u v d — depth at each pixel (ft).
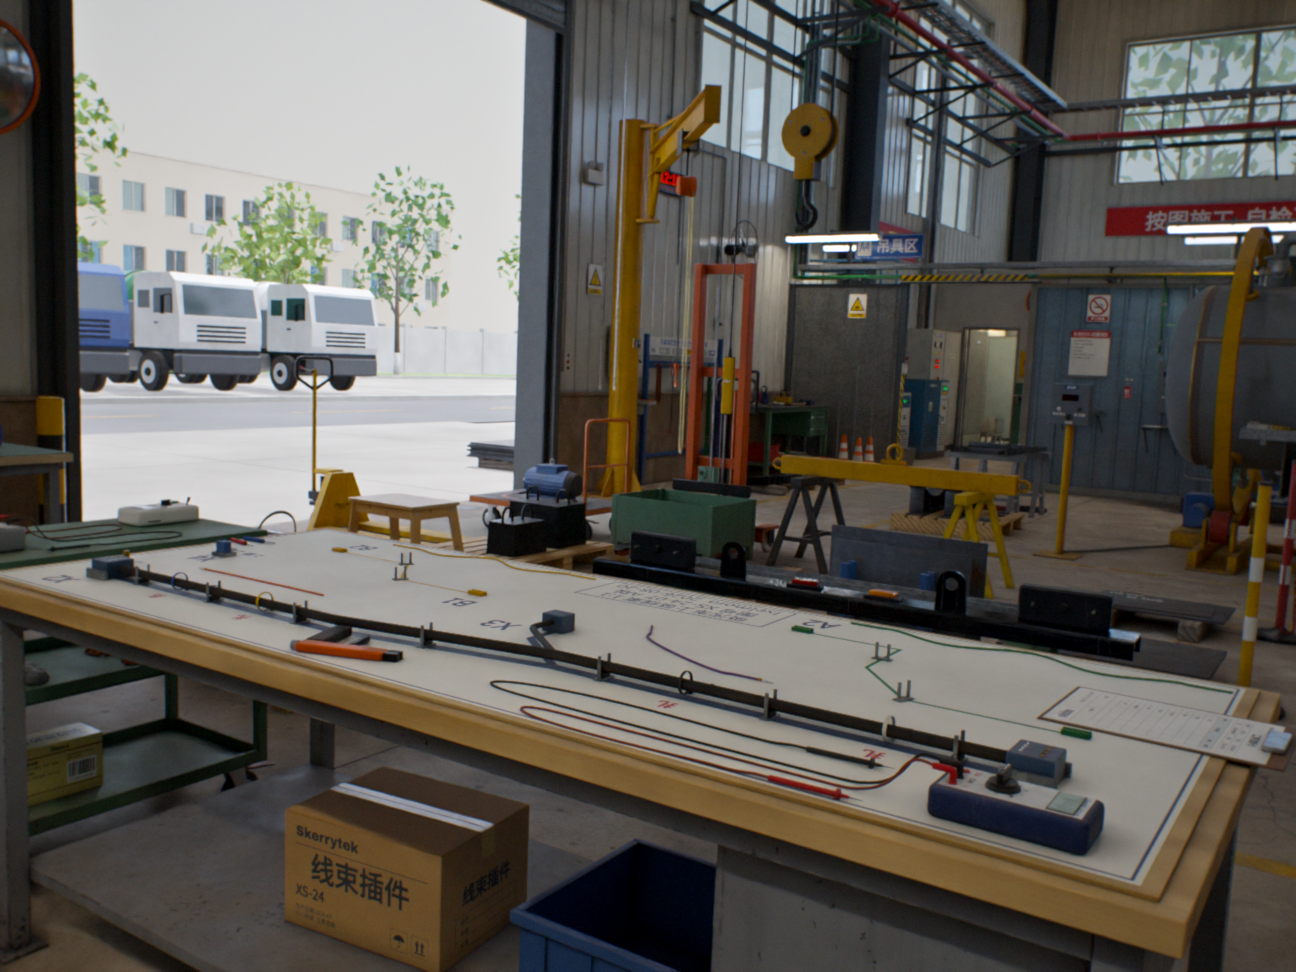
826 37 45.774
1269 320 26.836
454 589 8.063
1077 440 42.619
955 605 10.610
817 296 48.076
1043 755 4.661
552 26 32.970
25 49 20.668
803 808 4.404
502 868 7.594
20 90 20.732
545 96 34.212
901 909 4.470
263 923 7.622
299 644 6.245
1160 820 4.374
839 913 4.624
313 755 10.562
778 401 47.039
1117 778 4.812
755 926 4.853
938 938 4.392
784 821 4.397
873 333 46.805
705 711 5.500
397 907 7.177
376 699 5.642
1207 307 27.789
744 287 25.891
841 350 47.601
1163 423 40.913
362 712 5.708
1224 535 27.166
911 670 6.397
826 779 4.664
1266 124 62.796
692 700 5.669
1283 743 5.247
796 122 20.849
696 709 5.526
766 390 45.887
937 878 4.064
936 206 61.325
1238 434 27.385
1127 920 3.708
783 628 7.283
